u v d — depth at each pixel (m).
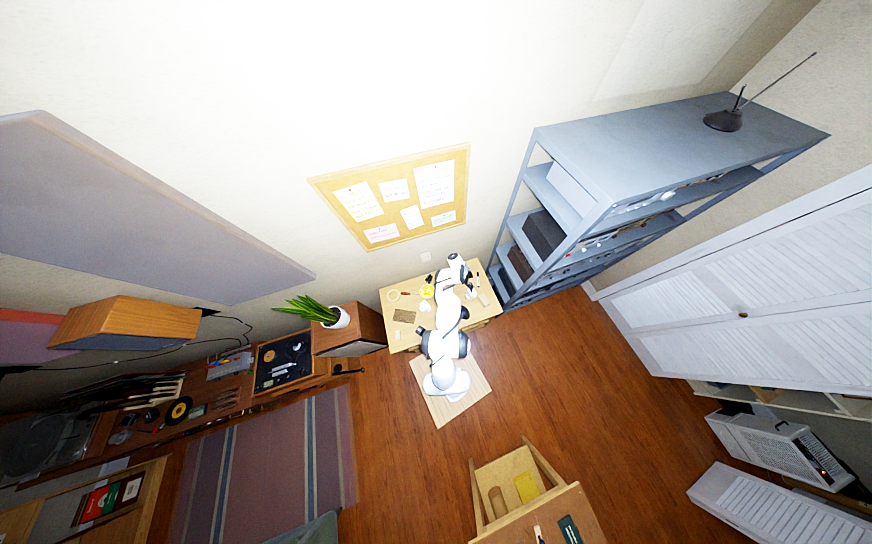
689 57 0.687
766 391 1.348
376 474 1.518
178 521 1.377
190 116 0.401
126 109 0.361
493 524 0.892
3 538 0.919
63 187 0.390
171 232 0.549
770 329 1.041
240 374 1.268
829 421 1.305
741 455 1.456
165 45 0.320
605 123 0.724
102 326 0.615
